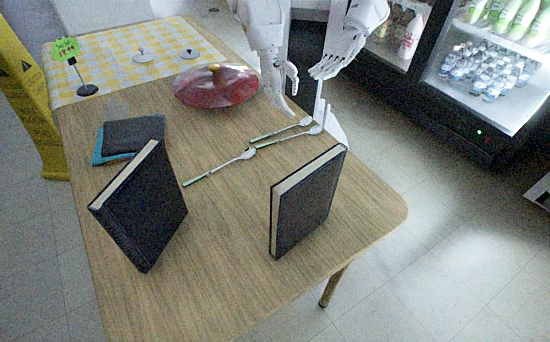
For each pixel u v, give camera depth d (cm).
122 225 42.7
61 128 80.4
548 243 141.1
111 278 52.7
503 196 160.4
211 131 80.4
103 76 98.8
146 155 44.2
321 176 44.8
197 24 129.5
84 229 59.3
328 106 134.2
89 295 121.4
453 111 164.5
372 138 191.0
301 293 52.3
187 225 60.4
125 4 214.2
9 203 151.9
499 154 158.4
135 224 45.5
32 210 149.3
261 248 57.2
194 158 73.3
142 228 47.6
